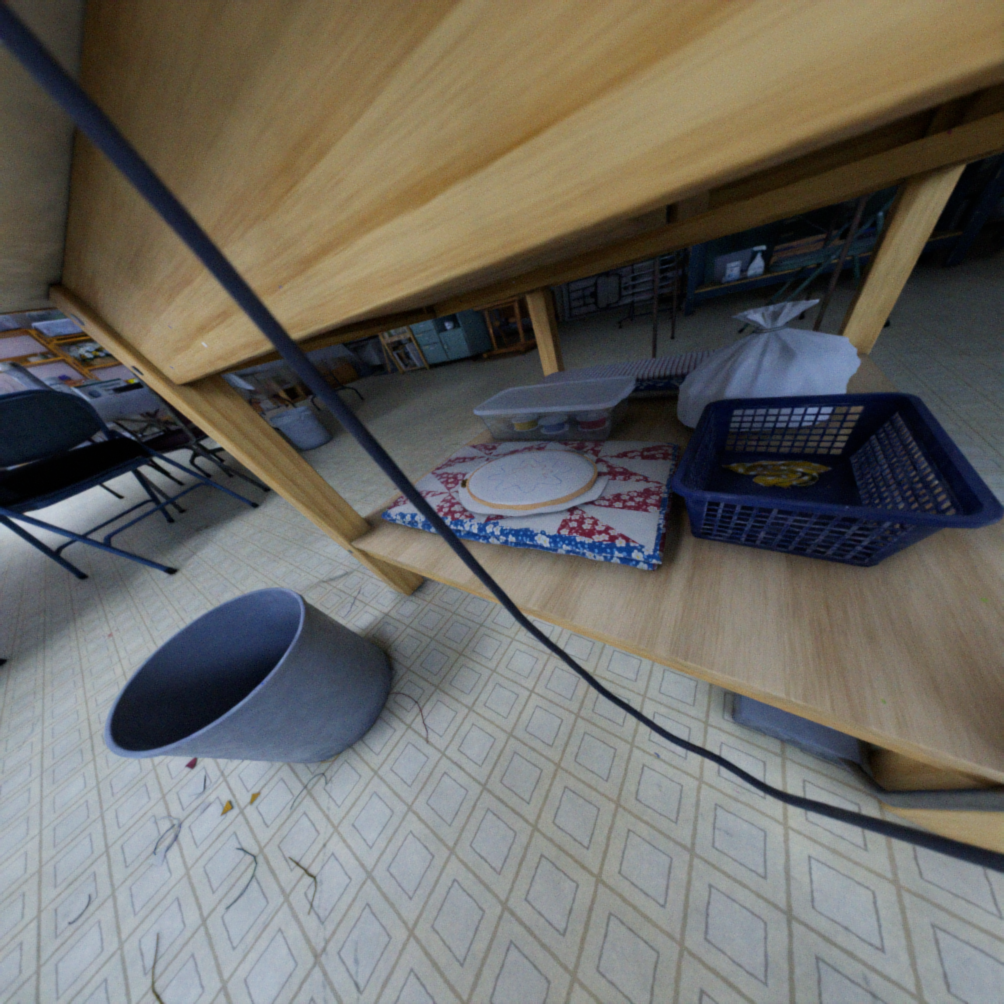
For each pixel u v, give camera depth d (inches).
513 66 2.76
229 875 15.48
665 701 17.22
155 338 11.10
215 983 12.78
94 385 66.16
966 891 10.60
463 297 24.31
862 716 8.49
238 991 12.47
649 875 12.45
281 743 15.50
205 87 4.07
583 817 14.23
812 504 10.15
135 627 35.11
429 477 25.52
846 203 124.74
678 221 17.60
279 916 13.92
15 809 20.88
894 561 11.86
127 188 6.11
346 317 6.02
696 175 2.75
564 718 17.69
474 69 2.88
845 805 12.74
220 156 4.70
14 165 6.04
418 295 5.32
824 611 10.97
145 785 20.15
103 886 16.31
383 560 22.93
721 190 26.27
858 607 10.81
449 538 5.55
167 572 43.00
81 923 15.30
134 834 17.97
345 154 3.90
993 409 31.24
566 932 11.80
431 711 19.75
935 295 67.32
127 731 14.05
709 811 13.48
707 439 17.53
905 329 54.95
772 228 138.03
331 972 12.32
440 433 69.31
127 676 28.88
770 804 13.24
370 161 3.83
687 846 12.83
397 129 3.48
